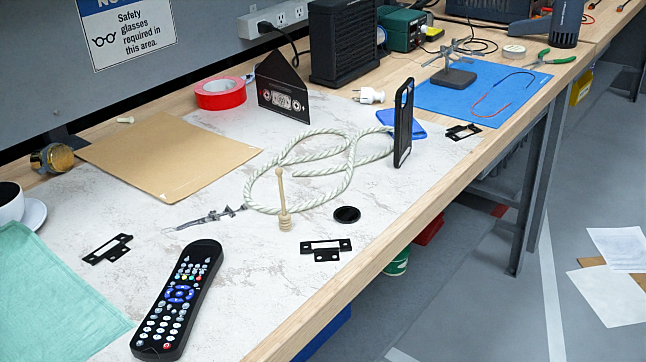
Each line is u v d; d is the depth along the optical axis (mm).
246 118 1181
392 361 1653
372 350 1447
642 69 3044
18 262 793
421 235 1806
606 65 3111
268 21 1399
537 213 1952
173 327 645
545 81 1278
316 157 1007
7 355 643
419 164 983
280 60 1110
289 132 1114
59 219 886
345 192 917
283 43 1796
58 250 816
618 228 2145
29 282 755
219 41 1344
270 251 794
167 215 883
